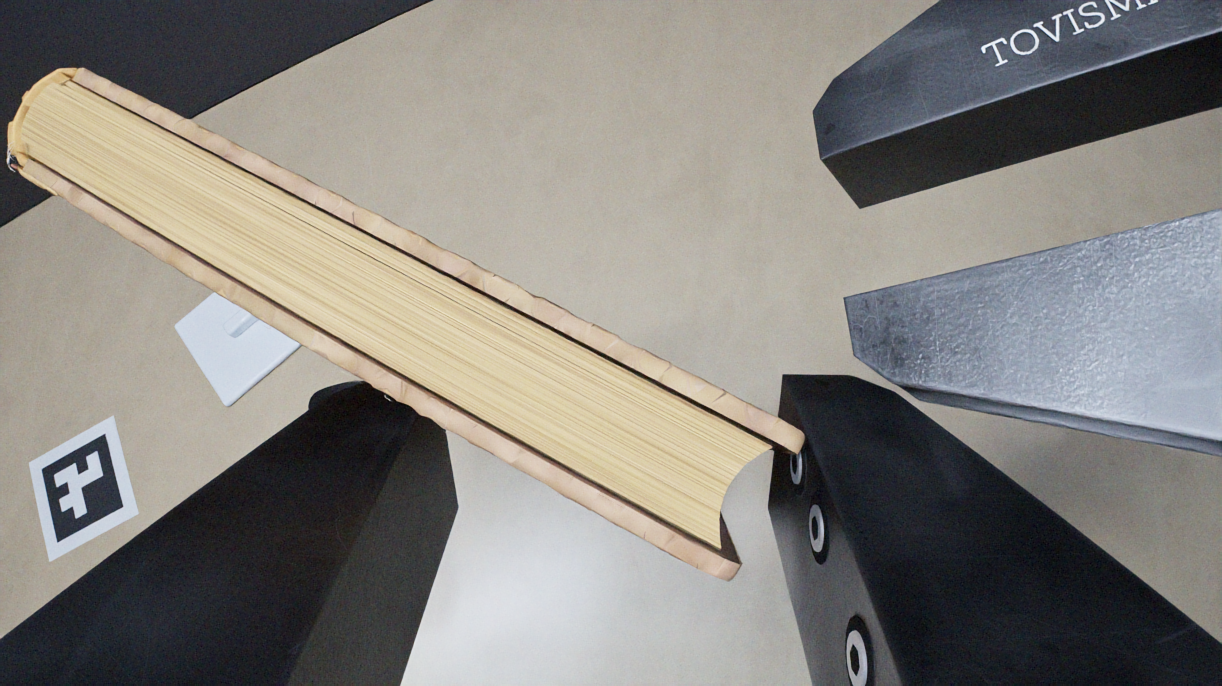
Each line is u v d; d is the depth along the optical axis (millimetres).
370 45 614
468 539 462
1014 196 524
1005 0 102
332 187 563
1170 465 447
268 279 87
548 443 79
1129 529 435
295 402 502
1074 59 94
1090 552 63
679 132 560
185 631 58
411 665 437
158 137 92
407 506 86
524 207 545
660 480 77
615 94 577
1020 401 91
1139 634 54
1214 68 90
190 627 59
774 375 487
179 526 72
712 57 584
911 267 509
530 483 473
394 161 568
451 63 600
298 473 80
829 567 73
